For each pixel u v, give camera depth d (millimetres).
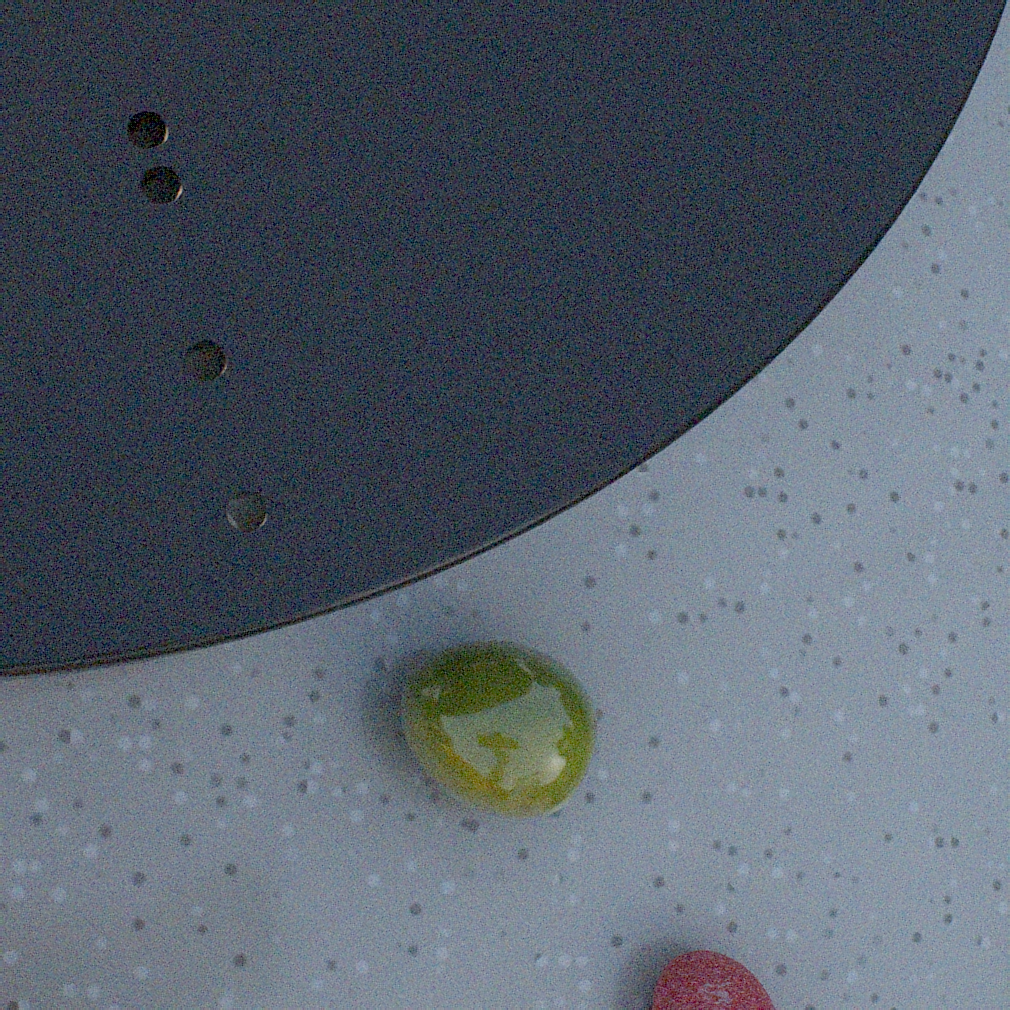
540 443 181
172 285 170
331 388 174
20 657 160
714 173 193
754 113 196
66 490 163
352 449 174
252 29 177
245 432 170
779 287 193
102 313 167
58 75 169
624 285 187
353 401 174
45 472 163
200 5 175
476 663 226
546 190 185
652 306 187
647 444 185
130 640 163
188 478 168
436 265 180
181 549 166
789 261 194
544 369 182
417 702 226
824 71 200
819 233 196
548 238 184
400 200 179
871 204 199
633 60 191
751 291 192
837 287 196
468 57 184
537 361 182
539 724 223
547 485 180
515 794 224
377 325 176
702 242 191
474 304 180
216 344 171
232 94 175
